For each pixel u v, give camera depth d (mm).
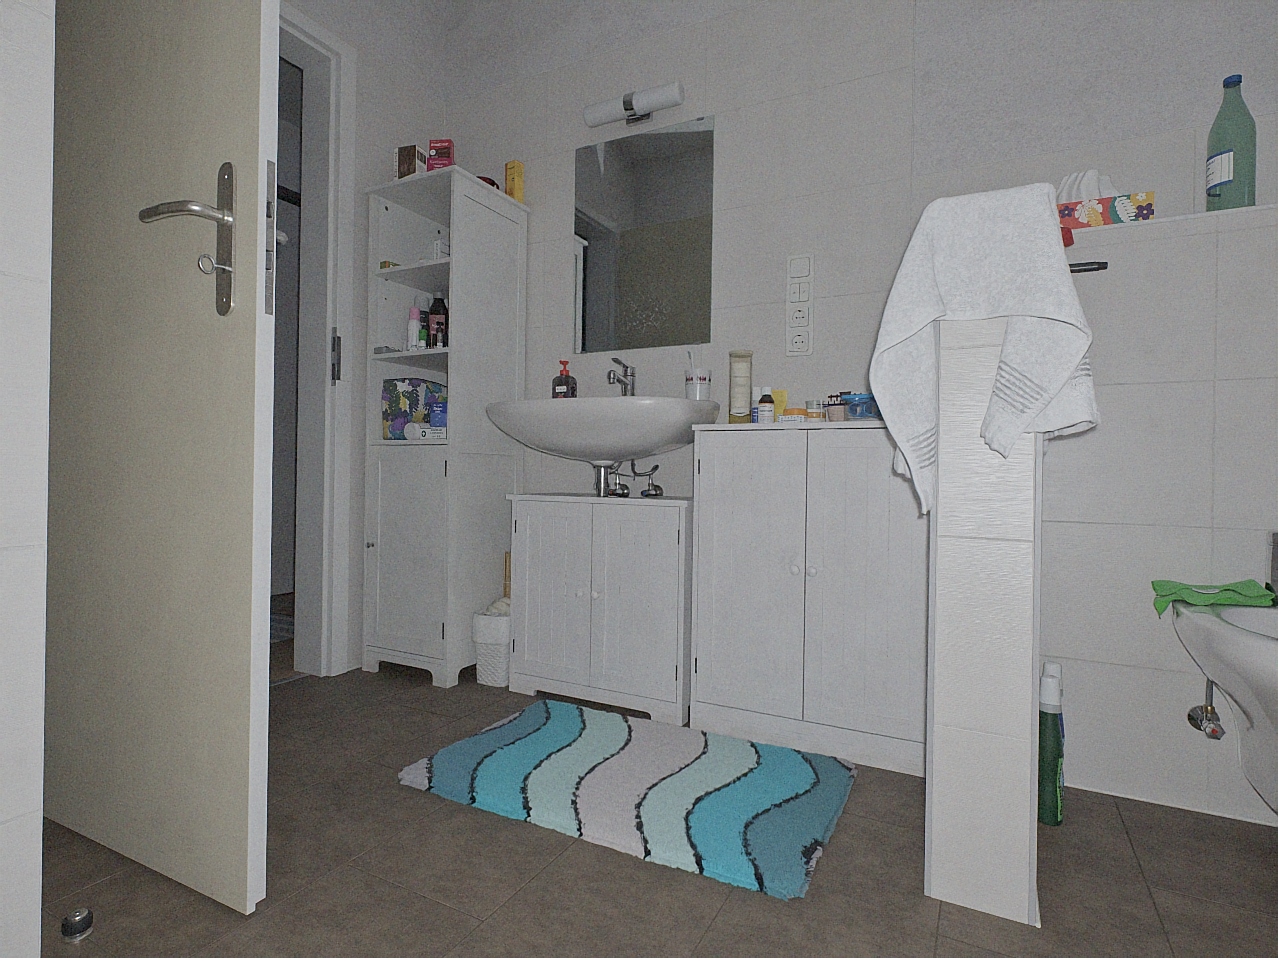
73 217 1235
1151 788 1410
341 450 2183
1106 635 1448
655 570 1832
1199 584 1376
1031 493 1018
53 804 1253
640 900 1059
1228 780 1352
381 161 2328
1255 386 1337
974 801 1050
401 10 2409
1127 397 1434
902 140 1820
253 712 1002
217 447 1037
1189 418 1385
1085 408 960
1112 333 1447
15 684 744
